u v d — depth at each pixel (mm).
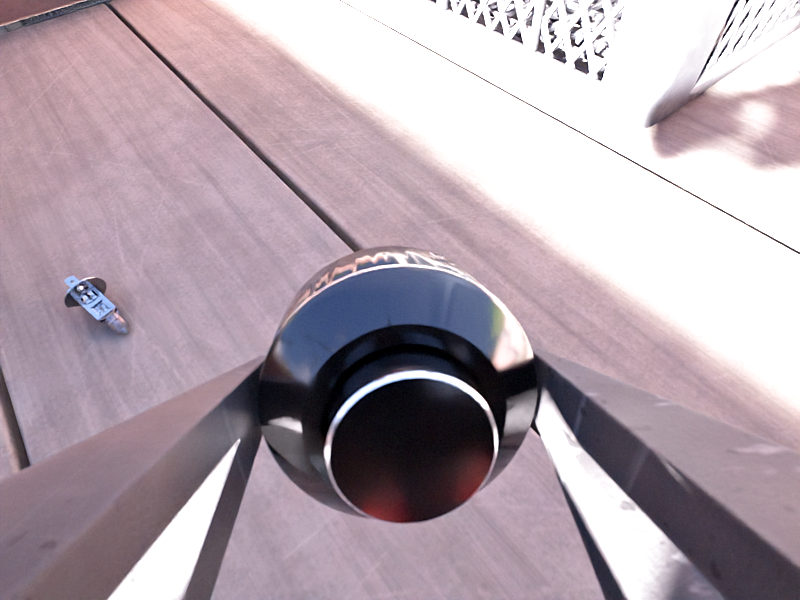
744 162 340
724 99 388
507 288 282
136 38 499
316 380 73
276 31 495
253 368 86
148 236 321
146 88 438
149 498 54
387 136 377
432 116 391
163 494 57
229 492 76
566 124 382
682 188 332
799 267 282
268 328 272
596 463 69
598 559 71
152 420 66
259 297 286
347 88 423
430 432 68
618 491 73
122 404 248
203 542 68
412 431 67
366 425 66
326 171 355
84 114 416
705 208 314
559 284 282
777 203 314
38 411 247
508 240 305
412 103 404
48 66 471
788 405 232
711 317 264
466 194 333
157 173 362
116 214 336
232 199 340
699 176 333
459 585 193
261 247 311
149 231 324
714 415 231
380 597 192
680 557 66
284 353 76
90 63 471
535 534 203
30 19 1885
